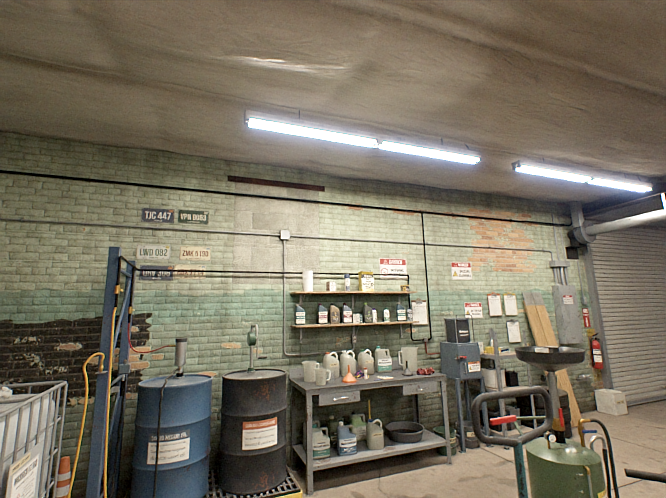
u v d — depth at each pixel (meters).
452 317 4.661
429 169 4.205
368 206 4.459
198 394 2.801
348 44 2.010
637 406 5.452
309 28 1.889
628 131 3.376
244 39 1.867
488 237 5.150
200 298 3.581
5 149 3.209
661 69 2.560
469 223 5.068
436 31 2.091
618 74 2.608
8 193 3.160
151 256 3.482
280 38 1.897
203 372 3.468
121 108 2.814
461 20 2.057
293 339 3.851
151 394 2.678
